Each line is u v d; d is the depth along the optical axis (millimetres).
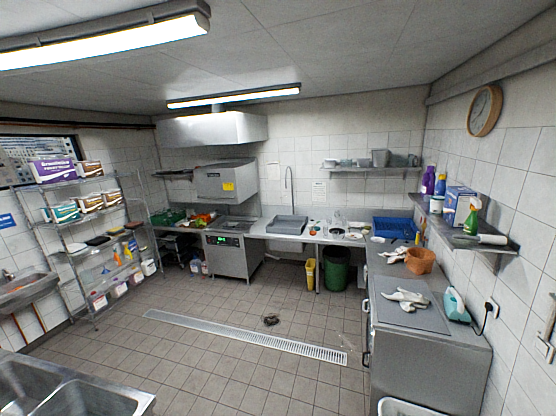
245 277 3402
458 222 1459
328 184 3337
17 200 2439
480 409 1493
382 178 3088
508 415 1255
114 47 937
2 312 2276
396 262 2237
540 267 1048
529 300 1103
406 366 1554
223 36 1056
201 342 2542
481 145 1534
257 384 2080
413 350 1500
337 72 1836
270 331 2630
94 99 2349
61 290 2835
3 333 2439
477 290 1511
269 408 1897
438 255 2175
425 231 2585
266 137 3331
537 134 1099
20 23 923
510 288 1220
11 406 1514
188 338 2605
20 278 2440
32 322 2624
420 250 2144
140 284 3658
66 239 2851
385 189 3119
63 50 981
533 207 1094
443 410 1571
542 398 1051
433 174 2072
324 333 2560
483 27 1220
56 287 2768
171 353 2437
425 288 1845
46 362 1444
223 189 3073
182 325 2792
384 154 2762
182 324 2822
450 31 1215
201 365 2286
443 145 2170
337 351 2340
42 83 1739
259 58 1382
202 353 2412
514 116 1256
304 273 3685
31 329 2622
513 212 1214
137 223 3408
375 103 2844
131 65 1383
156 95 2283
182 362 2331
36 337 2665
